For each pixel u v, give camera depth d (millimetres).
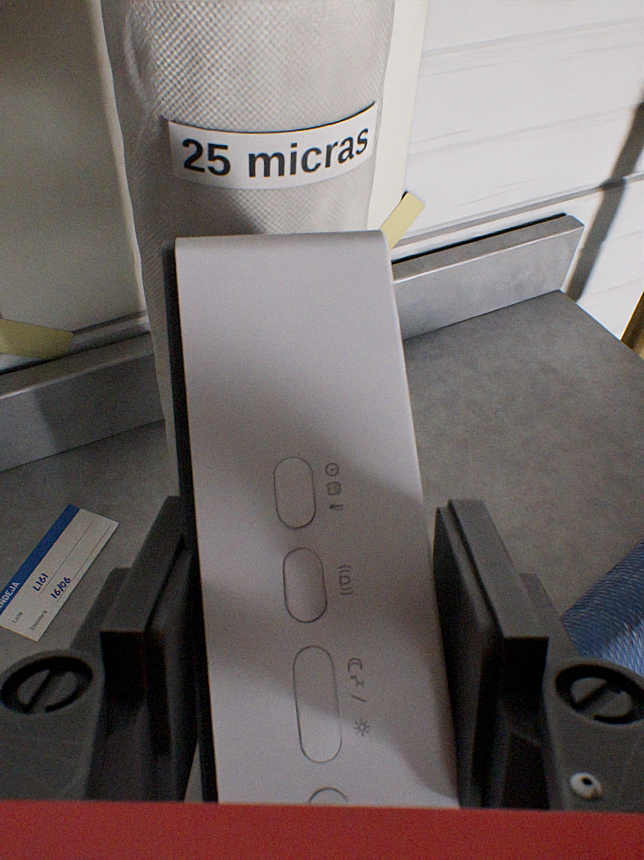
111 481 358
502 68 355
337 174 156
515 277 451
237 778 96
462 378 421
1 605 309
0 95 255
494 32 339
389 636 100
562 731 70
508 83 364
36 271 309
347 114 149
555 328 457
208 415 105
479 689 84
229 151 145
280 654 99
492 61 350
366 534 103
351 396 106
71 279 320
